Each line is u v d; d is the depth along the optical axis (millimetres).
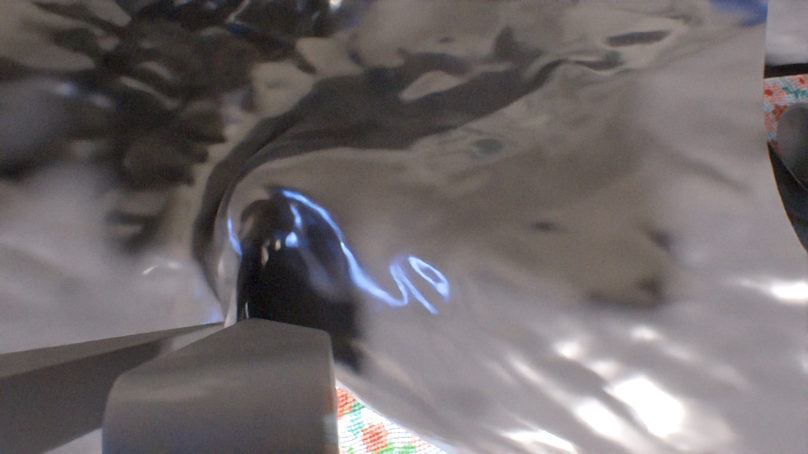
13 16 112
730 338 87
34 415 61
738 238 86
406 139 116
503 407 97
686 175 91
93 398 72
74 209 124
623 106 103
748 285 86
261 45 142
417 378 102
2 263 114
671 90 101
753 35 101
